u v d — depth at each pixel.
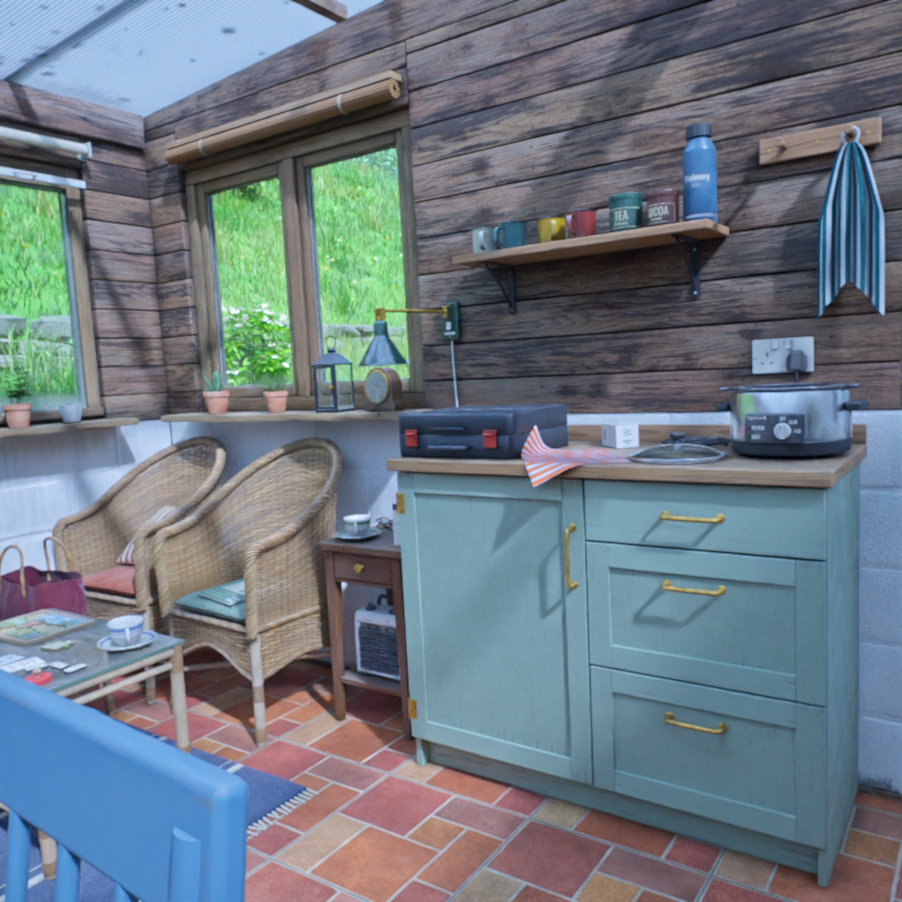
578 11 2.235
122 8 2.486
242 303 6.499
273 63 2.906
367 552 2.422
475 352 2.564
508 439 1.994
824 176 1.936
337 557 2.520
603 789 1.992
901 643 1.962
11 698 0.536
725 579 1.705
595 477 1.815
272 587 2.477
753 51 1.991
